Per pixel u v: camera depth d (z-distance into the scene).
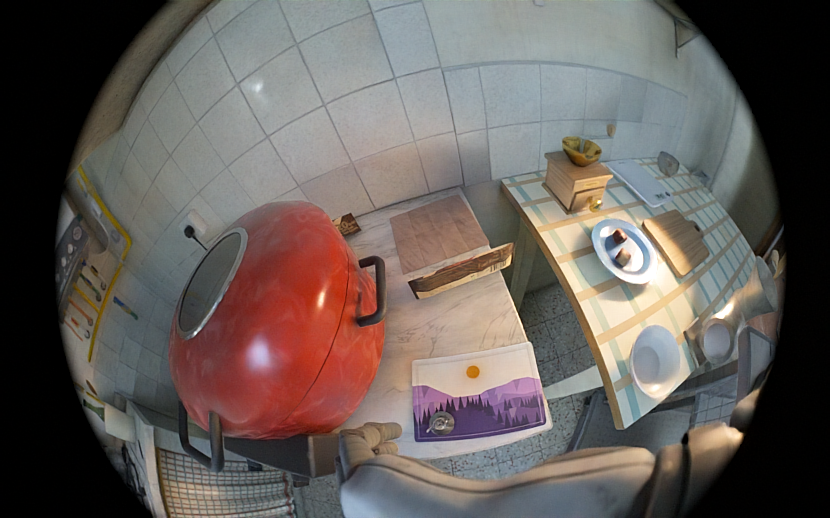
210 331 0.159
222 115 0.282
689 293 0.229
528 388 0.262
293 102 0.325
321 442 0.211
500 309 0.346
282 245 0.213
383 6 0.207
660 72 0.210
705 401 0.172
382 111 0.385
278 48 0.224
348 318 0.244
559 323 0.978
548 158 0.423
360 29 0.240
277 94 0.300
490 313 0.347
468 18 0.239
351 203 0.554
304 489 0.702
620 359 0.241
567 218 0.427
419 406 0.286
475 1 0.206
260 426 0.150
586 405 0.665
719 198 0.497
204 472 0.301
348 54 0.277
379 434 0.116
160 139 0.229
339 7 0.192
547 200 0.472
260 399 0.145
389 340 0.363
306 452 0.186
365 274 0.343
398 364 0.335
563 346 0.906
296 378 0.171
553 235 0.412
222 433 0.130
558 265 0.373
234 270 0.196
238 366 0.144
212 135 0.305
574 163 0.381
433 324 0.361
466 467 0.704
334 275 0.230
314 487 0.712
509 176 0.553
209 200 0.426
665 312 0.241
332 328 0.214
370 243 0.513
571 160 0.380
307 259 0.215
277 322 0.172
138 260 0.453
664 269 0.283
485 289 0.374
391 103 0.375
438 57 0.309
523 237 0.643
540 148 0.487
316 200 0.525
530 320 1.035
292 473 0.169
